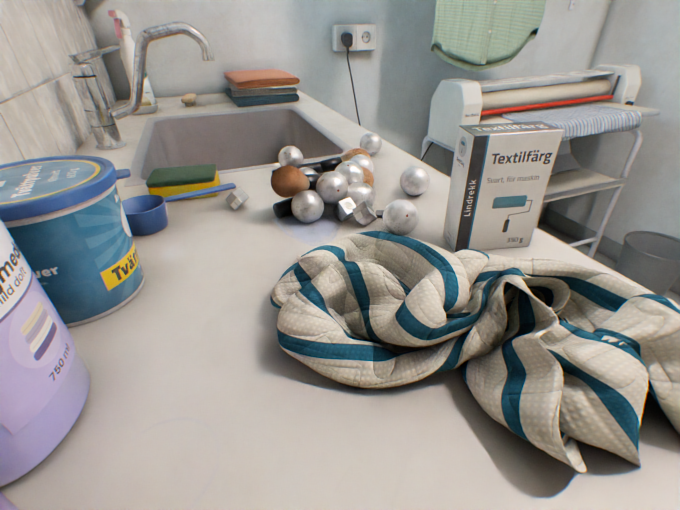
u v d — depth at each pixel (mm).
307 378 272
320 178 470
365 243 357
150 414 251
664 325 222
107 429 242
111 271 324
